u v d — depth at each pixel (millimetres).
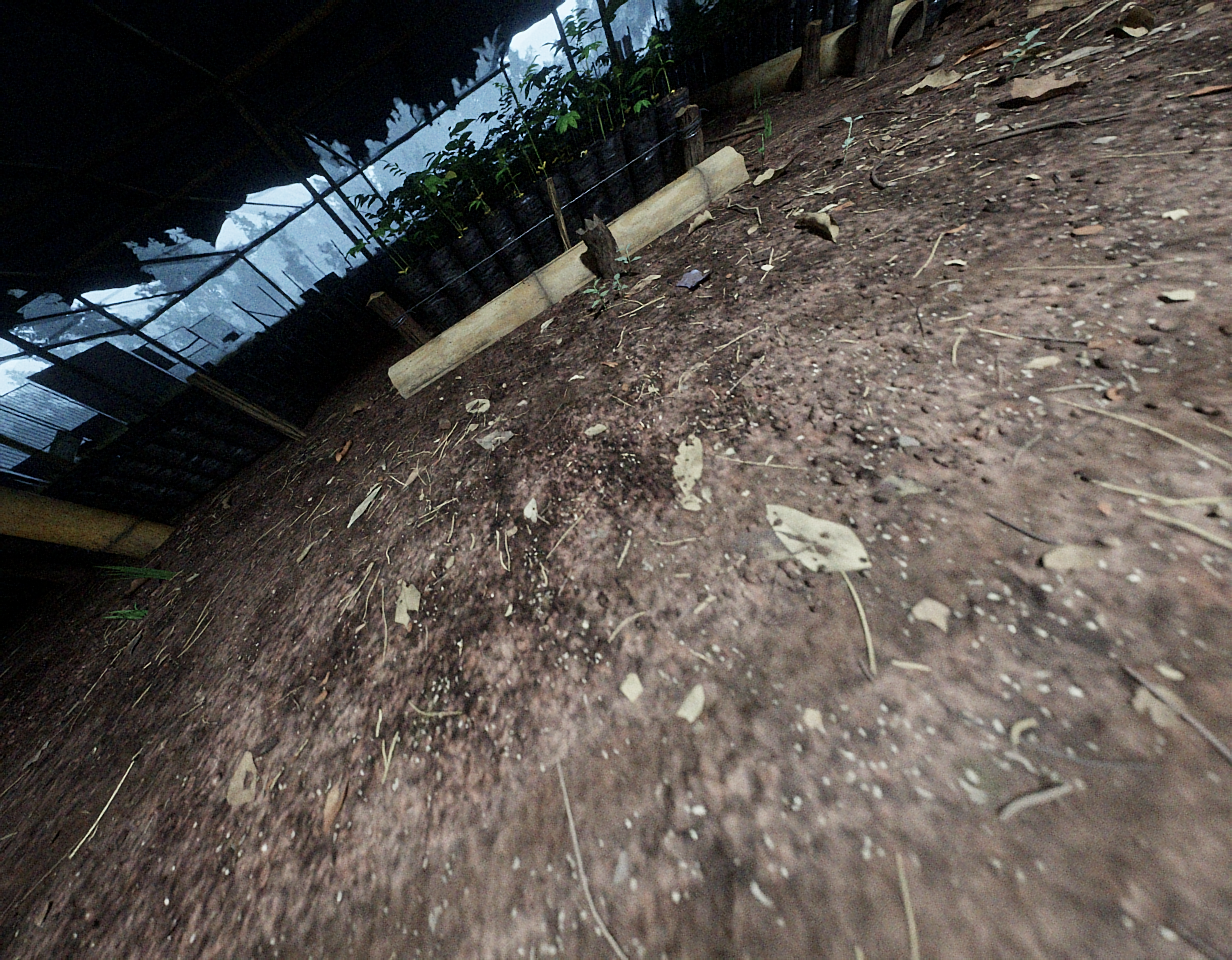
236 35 2999
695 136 727
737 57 1357
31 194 3020
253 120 3452
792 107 929
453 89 7484
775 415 297
